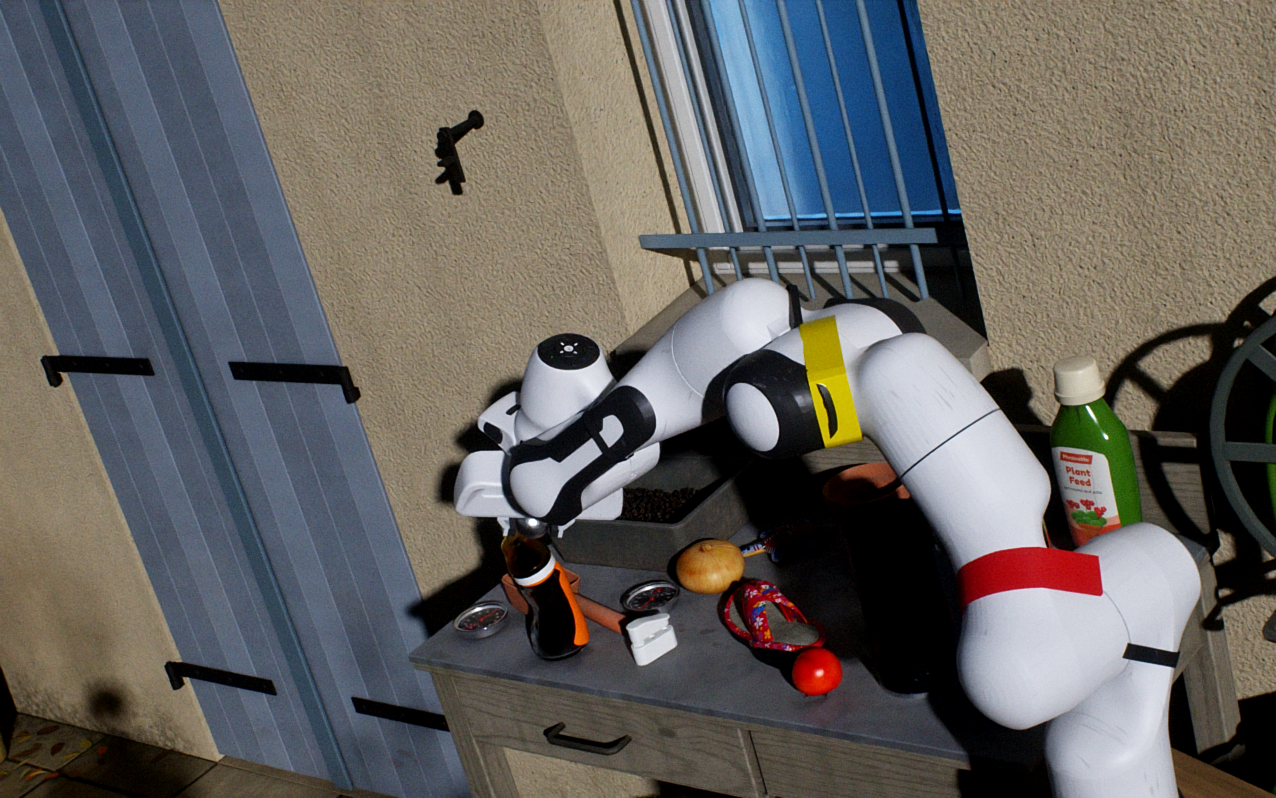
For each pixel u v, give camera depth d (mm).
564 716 2454
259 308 3411
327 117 3069
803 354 1769
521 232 2918
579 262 2872
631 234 2867
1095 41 2207
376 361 3273
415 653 2581
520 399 2190
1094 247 2328
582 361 2124
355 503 3501
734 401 1777
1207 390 2322
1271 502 2116
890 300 1854
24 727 4670
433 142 2947
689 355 1894
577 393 2131
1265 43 2087
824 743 2161
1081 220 2323
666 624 2394
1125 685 1710
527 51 2746
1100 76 2223
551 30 2719
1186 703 2553
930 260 2728
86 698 4498
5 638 4616
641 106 2873
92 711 4509
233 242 3373
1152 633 1679
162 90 3300
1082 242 2335
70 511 4147
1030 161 2329
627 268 2863
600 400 2123
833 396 1738
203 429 3671
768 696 2242
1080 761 1710
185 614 4054
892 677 2158
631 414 1949
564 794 3506
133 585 4124
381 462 3392
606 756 2438
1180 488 2305
